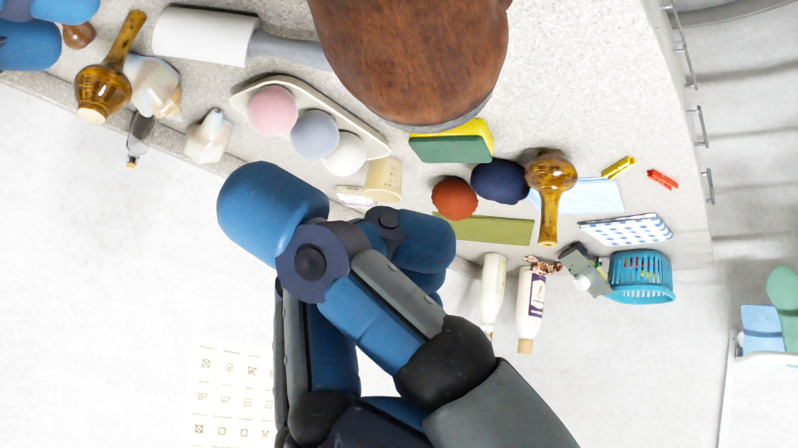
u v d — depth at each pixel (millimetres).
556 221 594
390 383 1093
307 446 78
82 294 591
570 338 1289
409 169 762
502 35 291
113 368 615
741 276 979
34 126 531
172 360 702
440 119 334
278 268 85
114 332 627
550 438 74
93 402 574
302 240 83
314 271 82
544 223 593
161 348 689
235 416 778
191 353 730
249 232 85
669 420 1000
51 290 547
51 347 534
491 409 74
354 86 307
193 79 555
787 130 965
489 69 297
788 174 941
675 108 447
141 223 683
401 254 120
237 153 793
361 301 81
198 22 391
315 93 542
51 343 535
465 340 79
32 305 518
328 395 82
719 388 930
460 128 572
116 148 651
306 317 92
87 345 585
